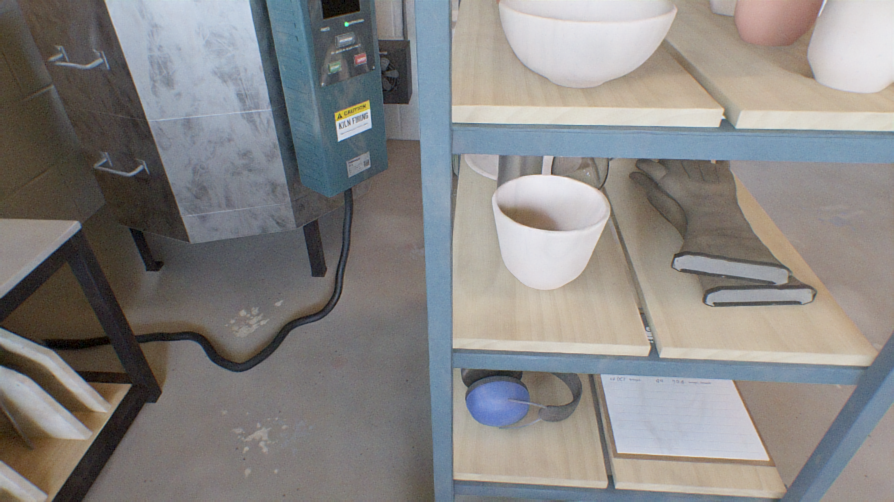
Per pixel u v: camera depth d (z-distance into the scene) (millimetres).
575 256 611
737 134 433
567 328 611
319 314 1321
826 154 438
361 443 1047
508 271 699
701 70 512
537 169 769
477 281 682
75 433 976
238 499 955
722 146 440
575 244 594
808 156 440
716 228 681
